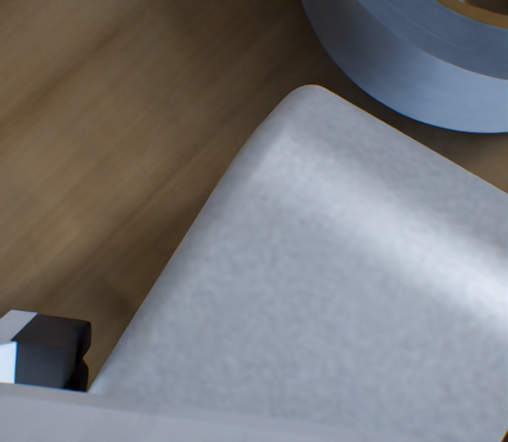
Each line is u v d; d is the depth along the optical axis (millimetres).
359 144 122
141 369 109
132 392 109
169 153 209
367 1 165
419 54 166
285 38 213
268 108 210
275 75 211
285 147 116
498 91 170
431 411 108
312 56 212
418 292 110
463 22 164
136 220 207
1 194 209
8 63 214
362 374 109
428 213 115
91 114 211
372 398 108
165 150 209
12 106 212
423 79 177
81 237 206
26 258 206
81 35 214
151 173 208
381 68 186
